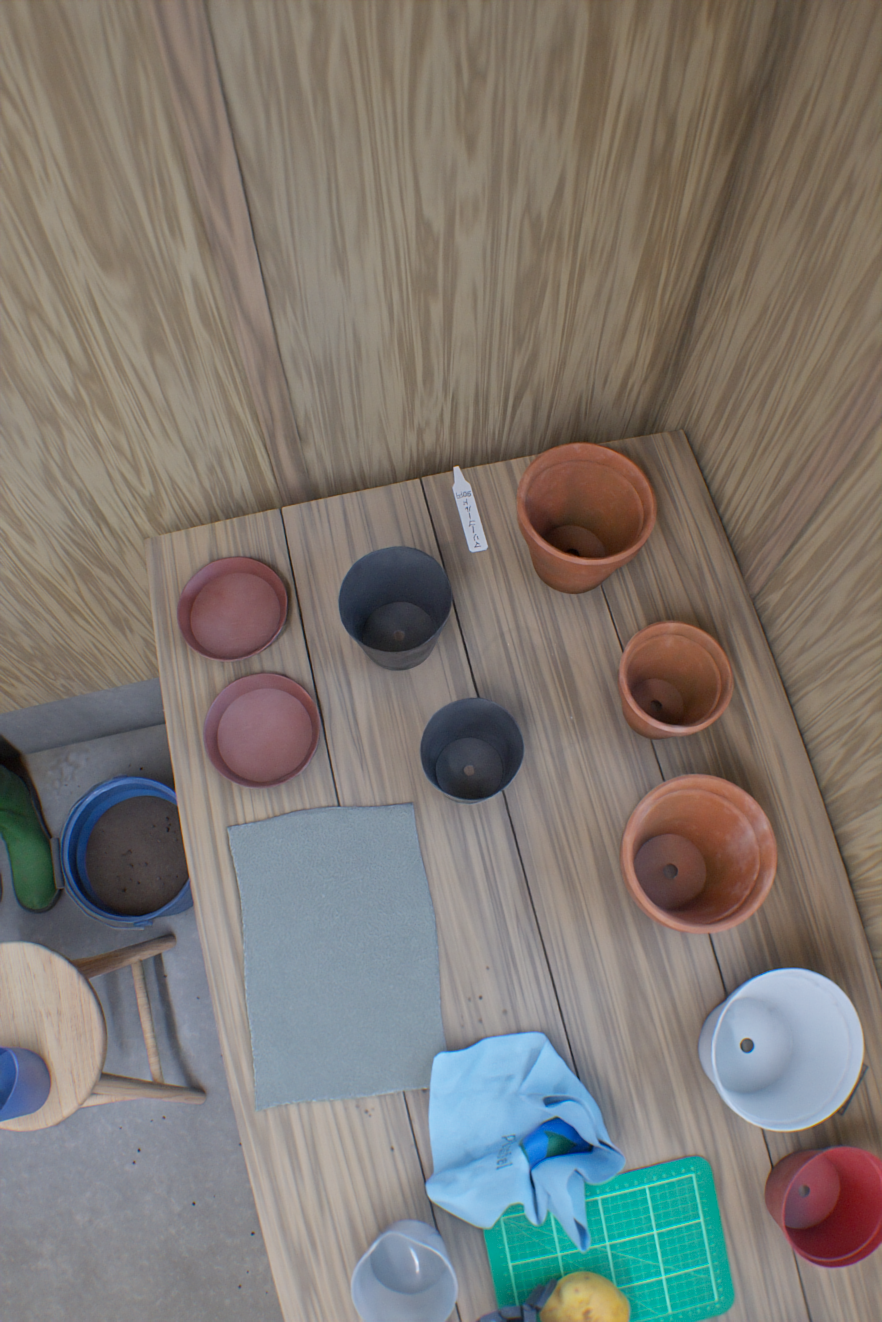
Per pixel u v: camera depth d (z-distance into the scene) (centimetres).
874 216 65.4
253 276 84.0
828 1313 79.1
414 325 97.3
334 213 79.8
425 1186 84.8
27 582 125.1
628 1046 89.9
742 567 108.4
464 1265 81.8
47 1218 153.3
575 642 105.7
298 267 85.1
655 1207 83.5
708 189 86.3
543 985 92.2
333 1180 84.8
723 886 90.5
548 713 102.6
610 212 87.2
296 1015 90.6
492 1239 82.5
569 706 102.9
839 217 70.2
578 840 97.6
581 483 104.1
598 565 94.7
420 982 91.9
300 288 87.9
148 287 82.1
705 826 93.0
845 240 70.5
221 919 94.2
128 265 78.8
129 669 160.9
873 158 62.9
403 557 99.8
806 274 78.3
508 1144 85.0
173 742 101.0
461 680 103.9
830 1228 80.1
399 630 105.9
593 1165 80.9
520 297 96.8
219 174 71.6
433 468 125.3
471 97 70.7
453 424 116.7
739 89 74.3
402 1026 90.3
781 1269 81.0
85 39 56.5
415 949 93.1
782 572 99.2
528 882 96.0
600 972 92.6
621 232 90.3
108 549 123.1
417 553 98.6
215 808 98.4
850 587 85.1
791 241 79.0
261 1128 86.5
